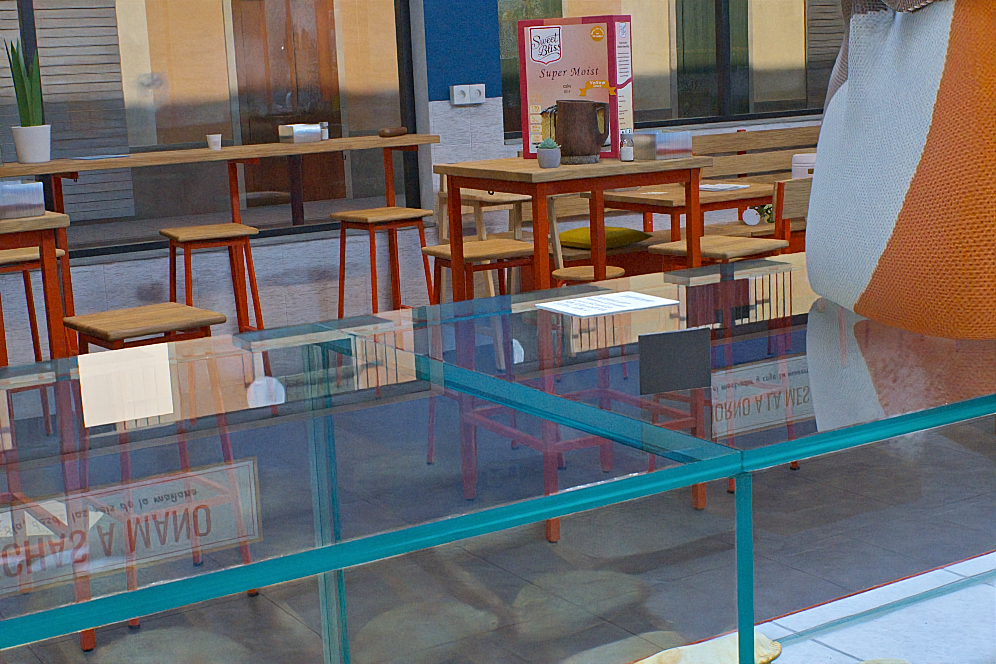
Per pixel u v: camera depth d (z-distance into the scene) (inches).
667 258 184.41
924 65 30.18
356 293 267.23
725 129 307.10
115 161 226.79
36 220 131.16
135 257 244.45
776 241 183.29
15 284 235.27
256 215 558.96
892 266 30.88
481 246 192.23
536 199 158.06
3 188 130.81
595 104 163.17
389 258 269.82
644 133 170.20
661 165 163.59
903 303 30.70
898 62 31.16
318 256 262.33
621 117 171.49
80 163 224.03
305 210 569.55
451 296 277.76
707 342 26.95
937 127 29.65
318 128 252.13
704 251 178.32
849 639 45.80
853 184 32.68
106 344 144.99
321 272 263.04
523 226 284.13
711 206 250.26
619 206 259.84
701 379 27.03
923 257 29.91
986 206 28.87
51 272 133.68
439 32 269.12
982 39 29.03
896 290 30.84
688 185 167.72
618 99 170.53
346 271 265.60
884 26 31.97
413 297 273.51
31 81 228.66
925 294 29.99
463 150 274.99
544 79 173.85
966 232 29.07
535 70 174.20
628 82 172.74
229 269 253.87
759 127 311.85
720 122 311.72
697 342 26.88
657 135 164.61
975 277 29.09
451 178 175.14
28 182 135.65
